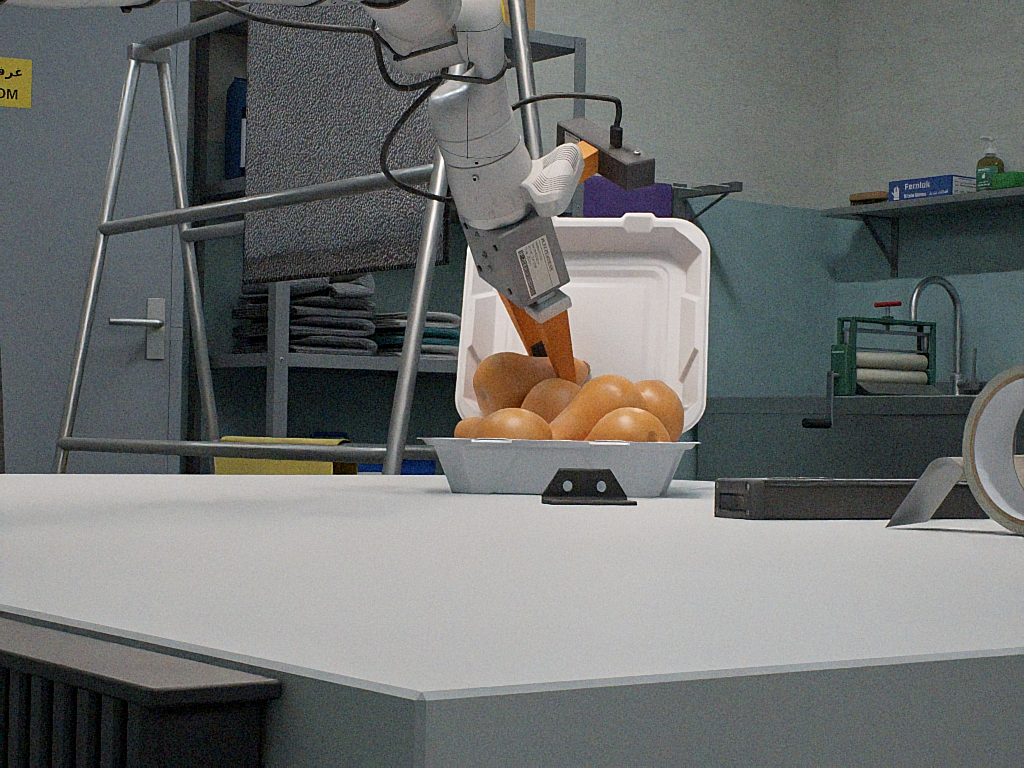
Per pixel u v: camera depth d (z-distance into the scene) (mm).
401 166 2900
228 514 1139
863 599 612
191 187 4899
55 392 4467
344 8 3043
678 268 1909
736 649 461
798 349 6117
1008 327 5652
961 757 463
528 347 1852
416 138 2871
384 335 4955
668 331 1883
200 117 4865
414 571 700
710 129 5912
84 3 1164
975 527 1147
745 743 422
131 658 446
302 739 408
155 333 4558
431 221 2687
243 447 2977
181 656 453
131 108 3618
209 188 4822
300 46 3148
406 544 867
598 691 399
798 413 5446
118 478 1893
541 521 1122
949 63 5860
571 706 395
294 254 3138
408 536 934
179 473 4580
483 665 420
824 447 5369
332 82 3066
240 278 4977
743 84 5993
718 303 5924
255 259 3245
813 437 5404
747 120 6001
